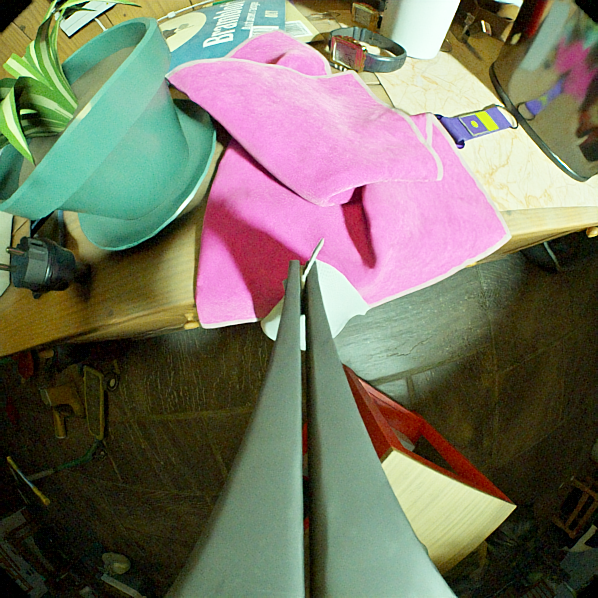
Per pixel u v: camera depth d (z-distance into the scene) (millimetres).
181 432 1034
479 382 994
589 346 956
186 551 997
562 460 922
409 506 315
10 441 1088
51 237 179
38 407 1077
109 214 147
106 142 80
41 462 1061
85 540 1015
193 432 1032
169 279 180
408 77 180
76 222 188
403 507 316
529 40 75
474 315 1008
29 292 188
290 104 147
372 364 1017
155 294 180
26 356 994
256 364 1034
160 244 182
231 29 167
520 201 171
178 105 174
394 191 159
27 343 186
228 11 171
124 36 77
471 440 981
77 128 60
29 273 108
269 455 52
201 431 1031
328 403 62
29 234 182
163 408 1041
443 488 314
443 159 170
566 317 979
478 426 983
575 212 169
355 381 753
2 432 1098
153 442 1036
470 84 178
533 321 992
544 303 992
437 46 154
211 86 128
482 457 971
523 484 938
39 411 1075
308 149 149
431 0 90
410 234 166
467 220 170
